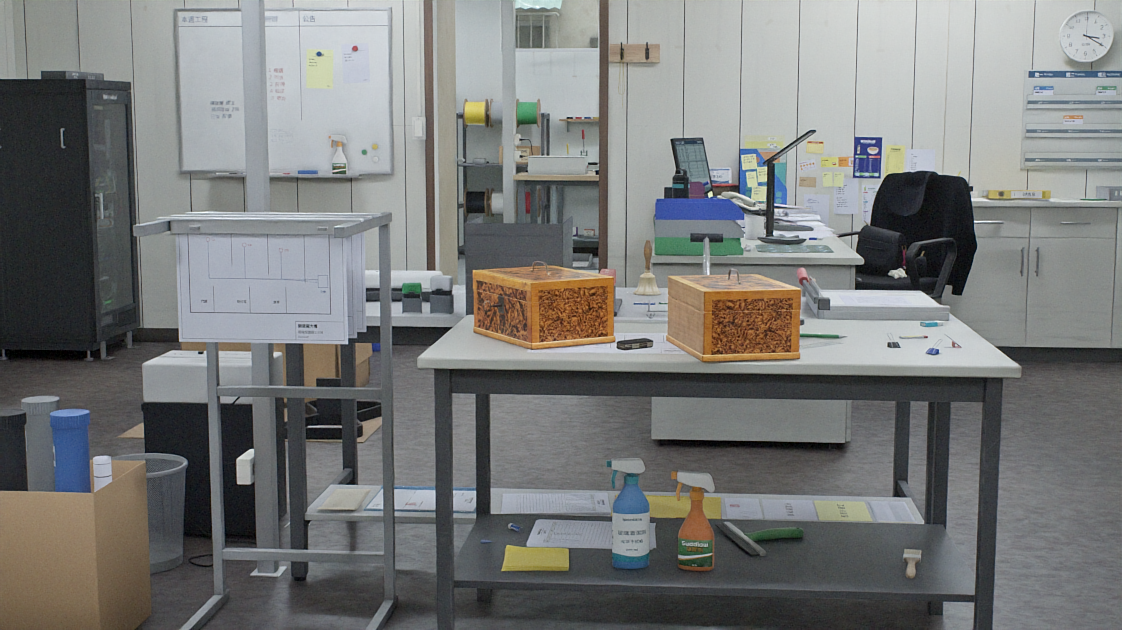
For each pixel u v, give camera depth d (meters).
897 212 7.273
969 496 4.855
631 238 7.882
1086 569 4.070
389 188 7.960
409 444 5.621
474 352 3.149
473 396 6.592
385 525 3.705
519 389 3.116
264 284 3.348
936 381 3.038
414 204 7.959
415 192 7.950
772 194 6.050
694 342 3.077
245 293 3.355
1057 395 6.630
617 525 3.281
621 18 7.730
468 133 13.293
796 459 5.380
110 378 7.038
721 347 3.021
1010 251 7.453
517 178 10.149
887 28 7.619
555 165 10.184
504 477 5.106
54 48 8.016
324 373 6.261
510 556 3.358
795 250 5.681
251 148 3.859
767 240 6.019
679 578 3.224
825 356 3.101
